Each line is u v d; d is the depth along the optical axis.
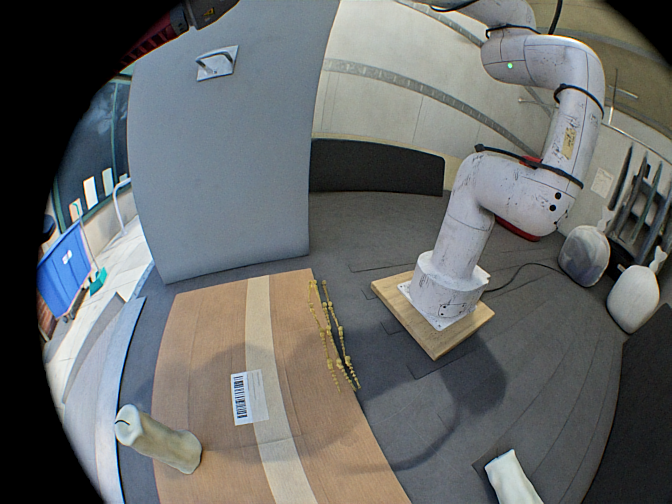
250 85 0.167
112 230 0.926
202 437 0.134
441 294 0.326
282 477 0.142
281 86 0.198
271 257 0.417
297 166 0.321
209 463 0.115
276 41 0.123
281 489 0.130
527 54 0.085
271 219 0.363
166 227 0.225
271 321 0.301
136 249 1.010
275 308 0.323
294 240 0.423
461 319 0.376
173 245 0.255
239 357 0.237
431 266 0.345
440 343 0.323
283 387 0.228
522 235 1.007
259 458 0.149
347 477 0.162
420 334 0.330
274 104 0.217
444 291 0.321
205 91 0.123
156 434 0.065
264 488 0.123
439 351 0.310
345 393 0.244
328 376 0.257
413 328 0.337
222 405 0.178
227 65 0.110
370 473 0.171
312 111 0.260
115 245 0.907
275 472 0.143
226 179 0.259
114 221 0.941
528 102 1.071
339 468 0.169
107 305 0.144
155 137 0.109
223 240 0.326
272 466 0.148
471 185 0.238
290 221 0.389
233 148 0.230
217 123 0.181
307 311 0.335
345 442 0.195
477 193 0.238
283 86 0.200
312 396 0.230
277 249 0.413
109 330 0.138
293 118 0.253
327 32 0.147
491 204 0.227
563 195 0.145
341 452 0.184
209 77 0.107
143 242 1.122
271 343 0.272
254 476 0.130
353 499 0.143
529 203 0.174
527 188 0.170
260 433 0.173
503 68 0.127
